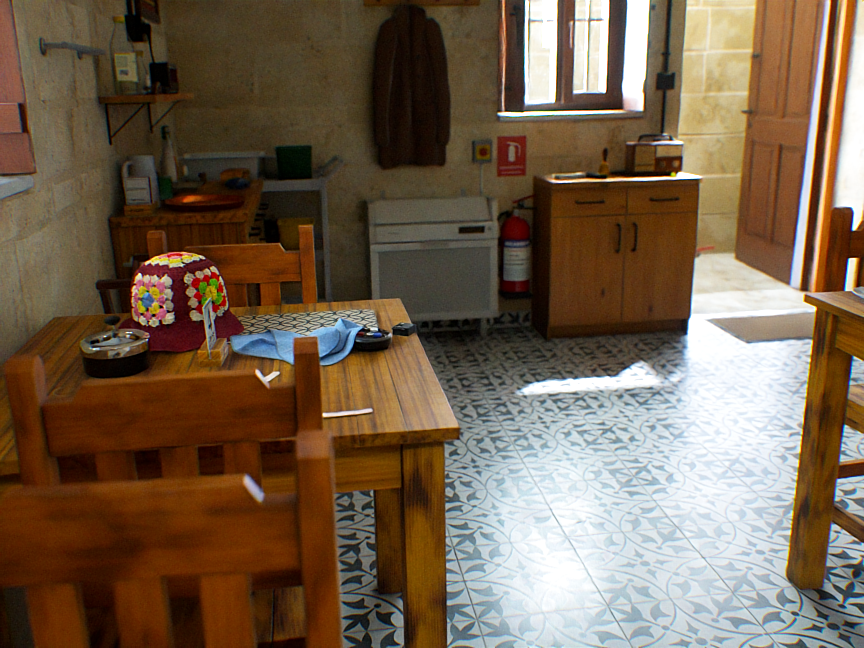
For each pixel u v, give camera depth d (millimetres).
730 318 4477
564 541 2347
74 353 1629
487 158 4130
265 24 3880
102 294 2159
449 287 4130
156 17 3459
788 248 5190
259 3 3853
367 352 1597
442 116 4002
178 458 1106
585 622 1993
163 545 793
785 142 5161
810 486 2026
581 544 2330
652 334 4256
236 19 3857
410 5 3882
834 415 1973
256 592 1367
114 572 796
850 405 2132
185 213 2602
